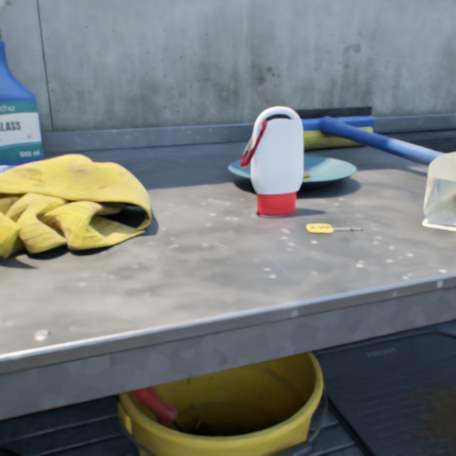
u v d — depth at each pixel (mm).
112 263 371
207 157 801
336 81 1015
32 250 377
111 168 445
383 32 1019
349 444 894
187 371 299
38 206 405
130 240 420
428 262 370
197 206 521
